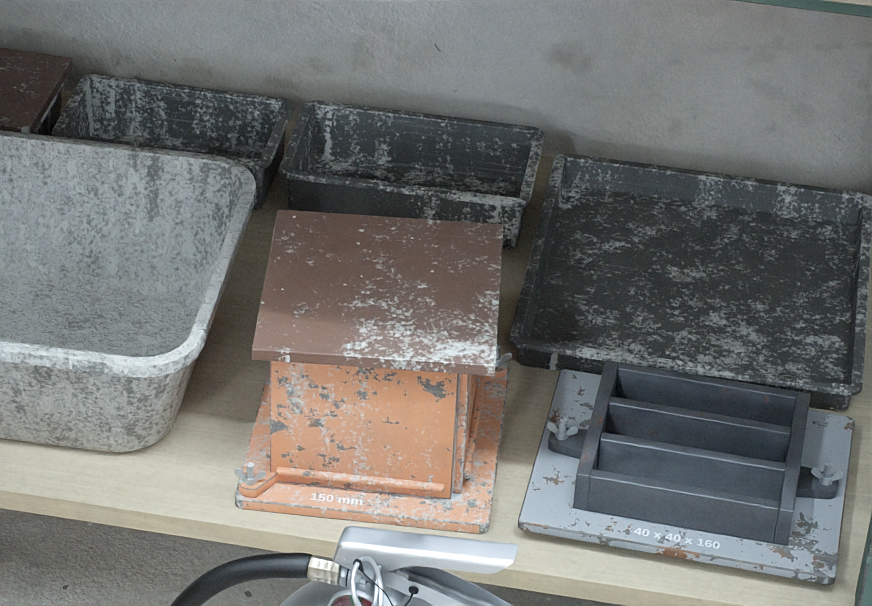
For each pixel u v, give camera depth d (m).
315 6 2.519
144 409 2.077
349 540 1.640
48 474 2.110
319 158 2.510
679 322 2.313
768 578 2.042
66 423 2.101
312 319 2.016
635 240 2.416
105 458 2.130
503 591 2.303
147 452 2.138
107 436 2.107
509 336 2.291
